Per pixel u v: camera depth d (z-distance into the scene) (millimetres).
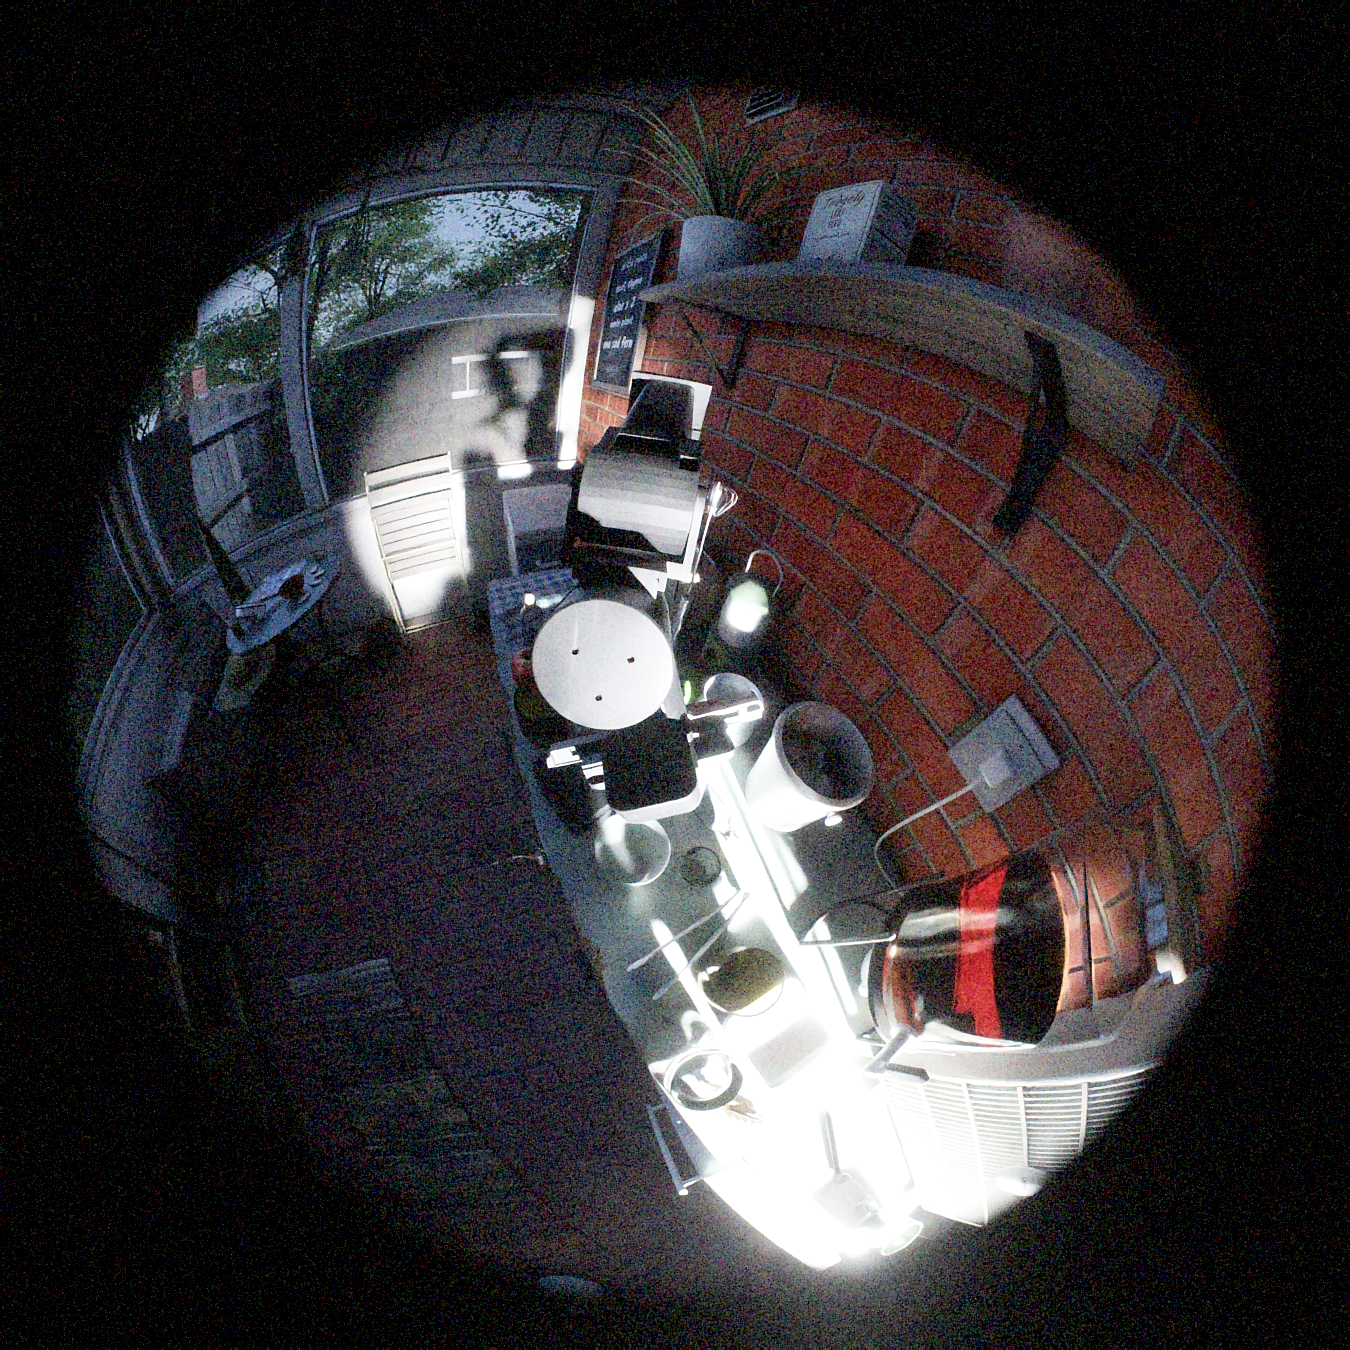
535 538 1051
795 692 594
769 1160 148
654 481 156
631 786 170
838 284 141
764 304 268
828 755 471
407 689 1385
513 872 1046
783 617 575
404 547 1201
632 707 153
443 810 1110
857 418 326
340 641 1313
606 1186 299
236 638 534
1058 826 211
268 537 727
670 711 233
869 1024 280
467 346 1765
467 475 1180
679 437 180
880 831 472
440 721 1335
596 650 139
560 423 1225
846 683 490
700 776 278
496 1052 616
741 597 469
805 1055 253
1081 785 186
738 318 371
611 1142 458
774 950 350
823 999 308
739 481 570
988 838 300
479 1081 518
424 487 1088
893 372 251
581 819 372
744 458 534
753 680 636
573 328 879
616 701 151
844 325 244
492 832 1116
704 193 131
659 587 160
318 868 773
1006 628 256
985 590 268
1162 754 91
